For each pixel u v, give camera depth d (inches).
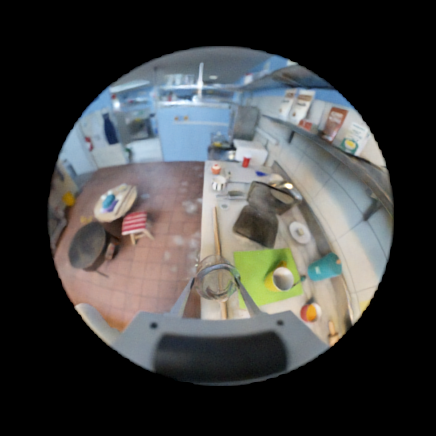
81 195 66.65
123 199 53.80
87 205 61.36
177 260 50.18
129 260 46.06
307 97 15.23
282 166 37.57
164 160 105.46
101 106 47.65
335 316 12.37
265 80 24.69
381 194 5.17
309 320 12.21
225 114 76.84
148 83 80.40
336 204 18.57
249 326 2.60
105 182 79.24
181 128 83.16
